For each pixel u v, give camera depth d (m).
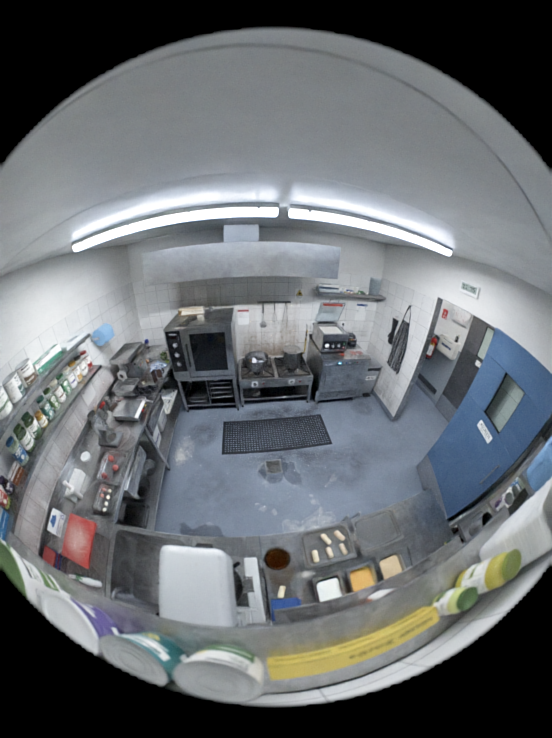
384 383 3.237
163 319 2.943
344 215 1.019
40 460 0.786
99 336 1.714
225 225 1.975
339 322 3.379
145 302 2.743
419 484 2.001
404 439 2.672
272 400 3.453
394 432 2.807
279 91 0.103
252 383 3.045
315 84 0.079
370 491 2.041
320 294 2.916
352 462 2.423
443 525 0.873
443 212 0.483
